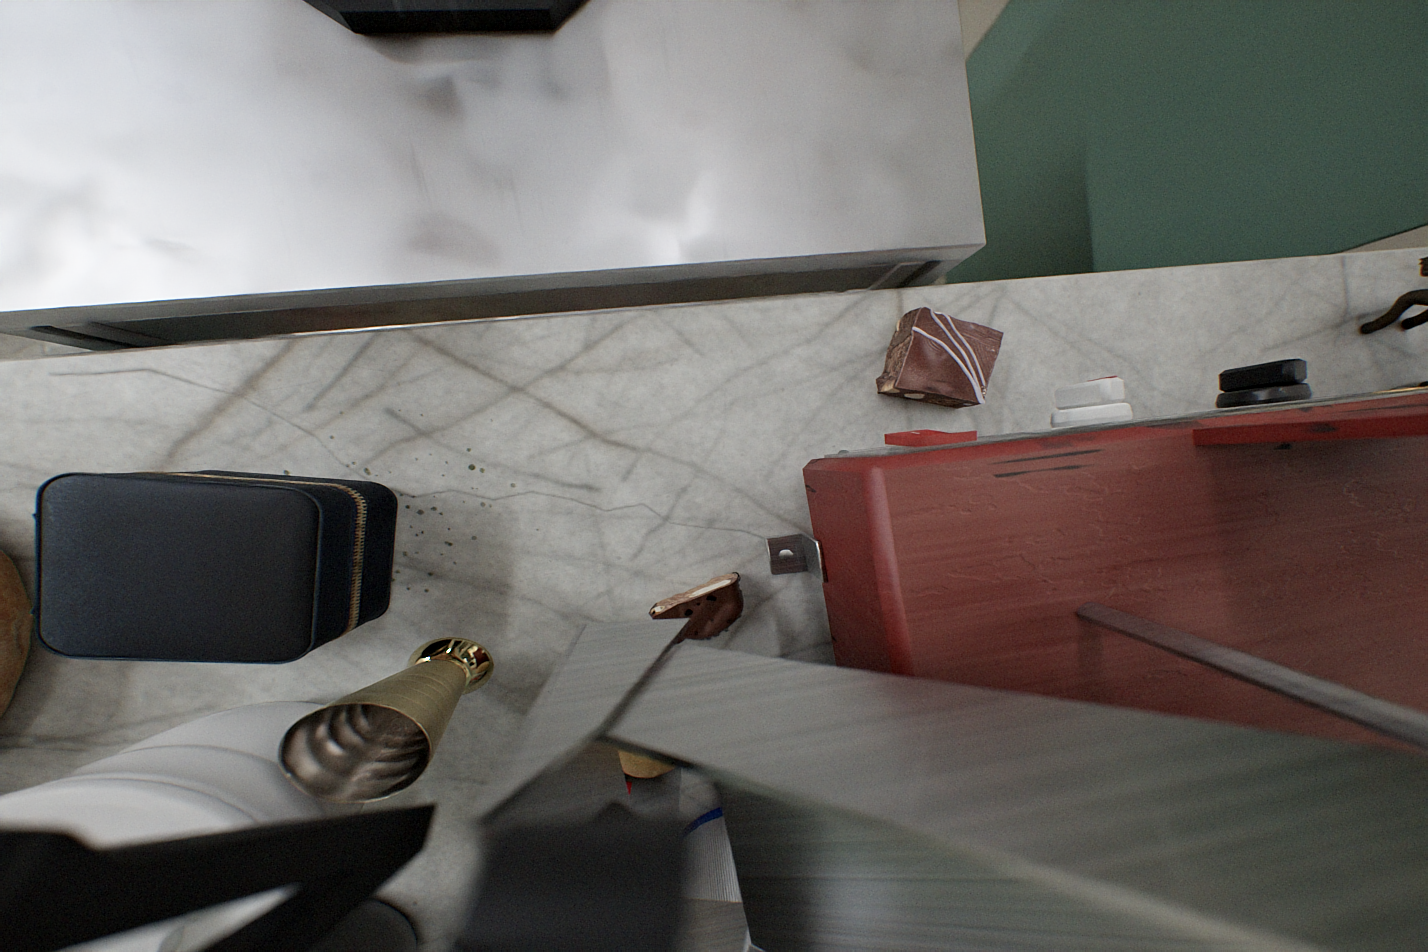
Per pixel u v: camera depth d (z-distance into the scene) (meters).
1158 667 0.170
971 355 0.225
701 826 0.249
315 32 0.182
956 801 0.070
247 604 0.173
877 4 0.205
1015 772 0.074
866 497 0.156
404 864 0.087
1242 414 0.172
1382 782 0.065
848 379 0.242
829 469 0.187
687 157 0.202
